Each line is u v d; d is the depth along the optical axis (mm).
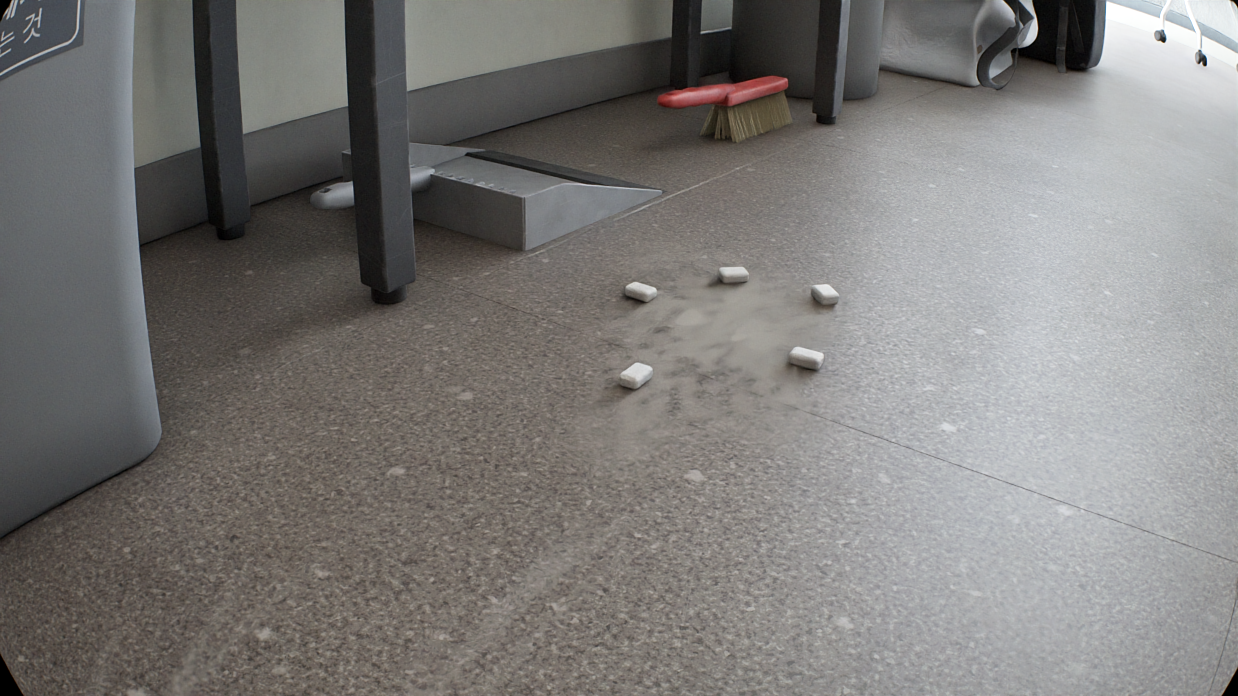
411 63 1041
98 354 458
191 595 412
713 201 944
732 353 652
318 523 471
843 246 843
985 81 1632
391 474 513
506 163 1027
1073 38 1902
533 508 491
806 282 766
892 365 641
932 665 388
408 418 566
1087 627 402
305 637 395
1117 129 1414
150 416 505
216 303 707
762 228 878
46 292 418
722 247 831
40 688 327
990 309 730
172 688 355
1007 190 1031
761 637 408
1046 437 558
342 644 394
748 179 1015
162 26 768
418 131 1070
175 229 845
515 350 648
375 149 649
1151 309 743
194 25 747
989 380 624
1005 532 473
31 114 374
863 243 852
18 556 413
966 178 1063
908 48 1664
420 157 1006
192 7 741
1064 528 474
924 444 552
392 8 618
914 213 936
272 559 442
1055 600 422
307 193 951
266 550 448
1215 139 1497
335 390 593
